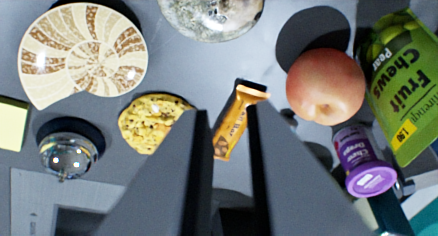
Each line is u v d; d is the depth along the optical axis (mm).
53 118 450
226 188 573
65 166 437
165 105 435
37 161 499
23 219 589
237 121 455
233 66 420
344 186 580
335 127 501
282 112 474
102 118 456
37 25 342
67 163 436
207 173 59
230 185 569
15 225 599
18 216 582
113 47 366
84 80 380
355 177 448
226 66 419
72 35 353
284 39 401
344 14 386
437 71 321
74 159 437
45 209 575
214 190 574
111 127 468
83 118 454
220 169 541
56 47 356
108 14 347
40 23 341
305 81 369
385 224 499
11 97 423
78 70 373
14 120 434
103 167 518
